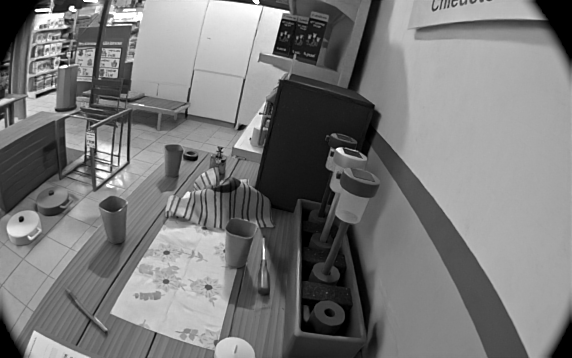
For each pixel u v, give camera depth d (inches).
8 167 53.35
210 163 39.43
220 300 21.28
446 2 15.56
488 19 10.65
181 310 19.24
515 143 9.68
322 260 24.03
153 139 132.79
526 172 8.77
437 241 15.18
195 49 151.19
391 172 24.73
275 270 26.13
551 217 6.88
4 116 75.80
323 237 25.92
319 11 52.78
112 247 22.38
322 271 22.45
